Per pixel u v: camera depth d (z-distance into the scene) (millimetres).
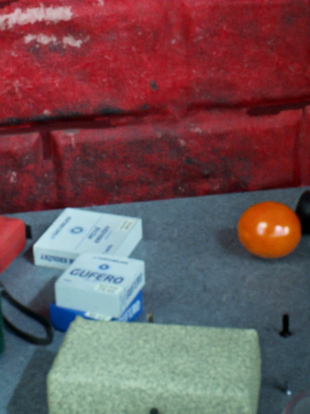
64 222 1168
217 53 1235
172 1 1213
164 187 1280
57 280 1012
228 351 880
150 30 1211
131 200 1280
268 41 1237
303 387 931
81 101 1230
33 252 1156
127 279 1009
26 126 1244
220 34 1228
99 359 876
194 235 1177
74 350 889
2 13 1191
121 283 1003
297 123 1278
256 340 901
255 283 1085
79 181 1263
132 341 898
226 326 1019
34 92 1216
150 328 914
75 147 1250
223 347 886
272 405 910
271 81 1254
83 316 999
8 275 1116
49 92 1219
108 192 1274
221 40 1231
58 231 1150
